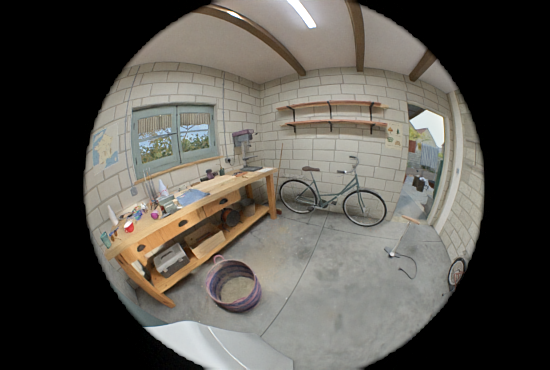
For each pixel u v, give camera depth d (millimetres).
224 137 1520
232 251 1308
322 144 1778
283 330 456
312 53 889
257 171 1580
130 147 447
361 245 1246
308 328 459
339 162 1747
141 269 446
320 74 1313
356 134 1463
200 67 788
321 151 1828
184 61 530
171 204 536
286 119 1906
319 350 226
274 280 956
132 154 515
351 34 353
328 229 1647
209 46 485
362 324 354
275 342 340
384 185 1475
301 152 1999
